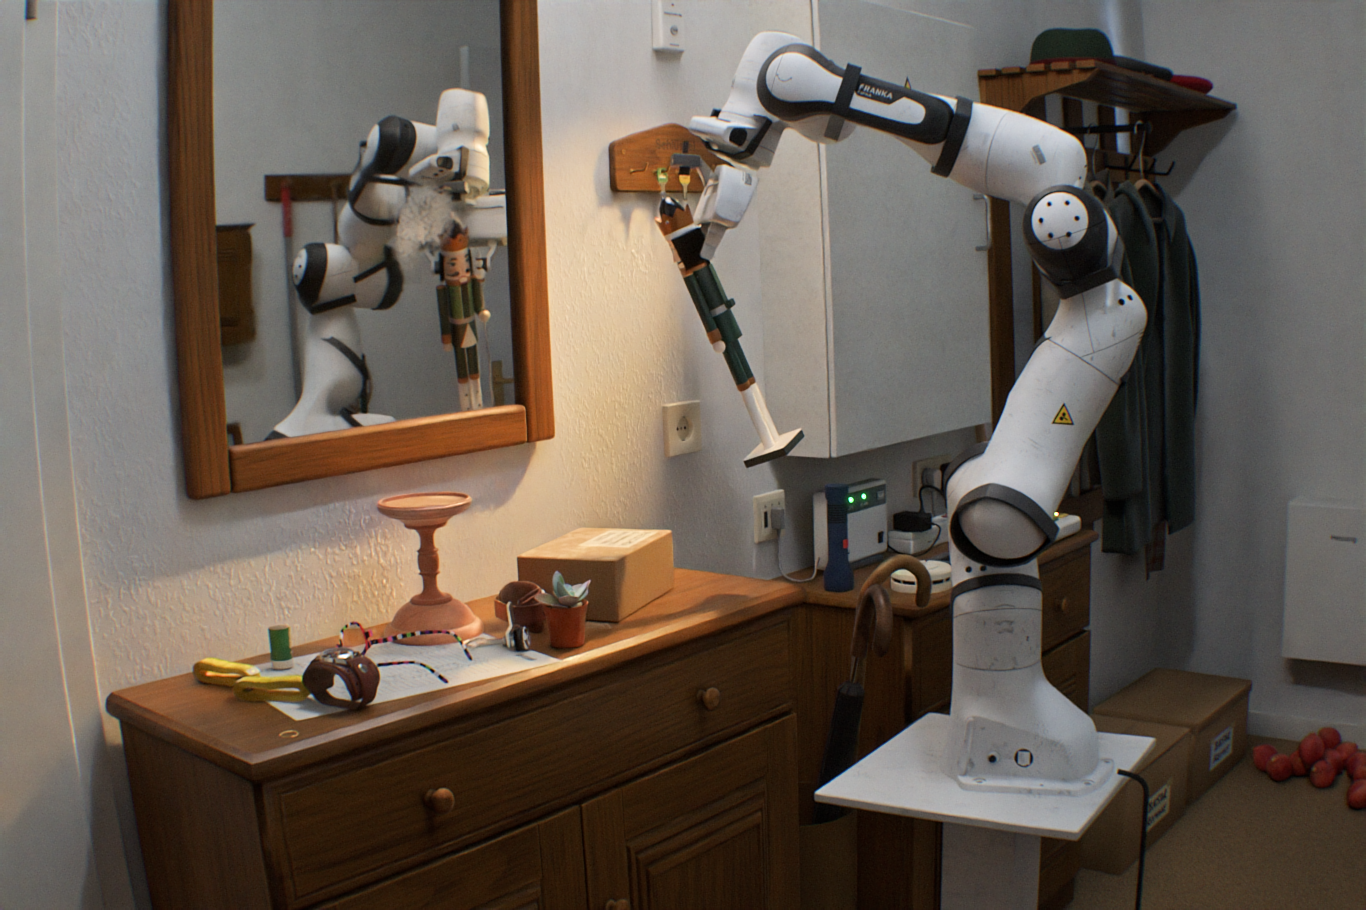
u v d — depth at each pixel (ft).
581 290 6.890
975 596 5.491
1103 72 9.367
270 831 4.362
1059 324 5.379
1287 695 12.067
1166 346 10.281
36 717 4.705
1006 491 5.133
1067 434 5.311
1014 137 5.484
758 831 6.291
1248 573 12.224
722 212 5.892
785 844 6.516
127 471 5.074
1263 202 11.676
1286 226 11.564
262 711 4.753
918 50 8.260
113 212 4.949
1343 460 11.485
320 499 5.786
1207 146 11.952
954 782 5.538
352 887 4.612
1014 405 5.399
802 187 7.683
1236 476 12.203
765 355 8.000
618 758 5.604
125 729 4.979
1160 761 10.072
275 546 5.622
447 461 6.308
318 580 5.796
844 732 7.061
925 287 8.410
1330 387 11.489
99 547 4.991
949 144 5.542
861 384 7.931
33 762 4.693
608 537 6.337
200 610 5.353
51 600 4.751
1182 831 10.322
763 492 8.076
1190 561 12.606
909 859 7.496
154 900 5.078
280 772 4.341
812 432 7.856
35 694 4.702
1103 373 5.295
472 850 5.026
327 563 5.828
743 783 6.239
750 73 6.046
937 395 8.573
